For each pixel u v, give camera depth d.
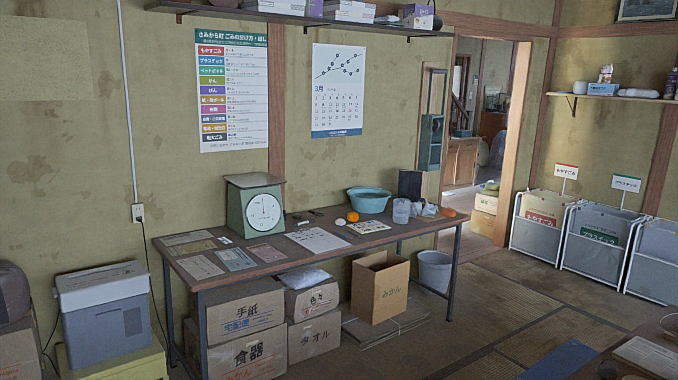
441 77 3.153
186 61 2.120
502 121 7.751
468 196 5.842
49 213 1.933
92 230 2.049
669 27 3.193
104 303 1.975
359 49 2.684
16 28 1.724
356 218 2.523
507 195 4.029
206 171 2.302
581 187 3.854
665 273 3.103
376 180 3.015
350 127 2.778
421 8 2.541
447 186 6.034
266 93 2.396
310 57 2.504
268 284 2.246
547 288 3.390
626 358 1.618
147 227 2.192
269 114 2.424
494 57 7.959
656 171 3.374
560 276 3.600
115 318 1.919
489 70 7.960
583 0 3.649
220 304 2.045
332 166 2.770
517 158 3.935
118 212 2.097
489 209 4.352
